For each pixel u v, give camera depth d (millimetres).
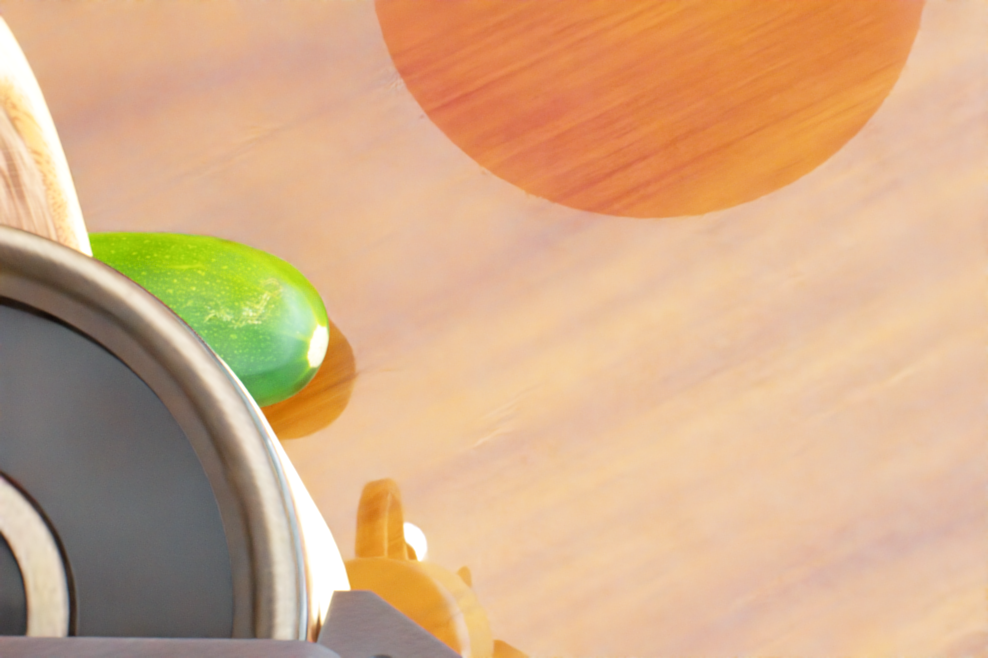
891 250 464
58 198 217
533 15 483
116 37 486
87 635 153
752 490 450
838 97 474
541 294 464
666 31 481
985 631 439
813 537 446
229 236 471
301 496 166
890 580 443
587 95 477
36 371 159
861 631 440
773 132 473
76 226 223
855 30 479
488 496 452
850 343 458
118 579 154
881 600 442
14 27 488
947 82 474
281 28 485
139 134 479
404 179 473
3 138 204
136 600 154
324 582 172
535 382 458
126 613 153
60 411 158
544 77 479
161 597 154
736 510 449
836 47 478
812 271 463
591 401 457
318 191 473
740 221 467
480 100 478
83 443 157
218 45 484
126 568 154
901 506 447
